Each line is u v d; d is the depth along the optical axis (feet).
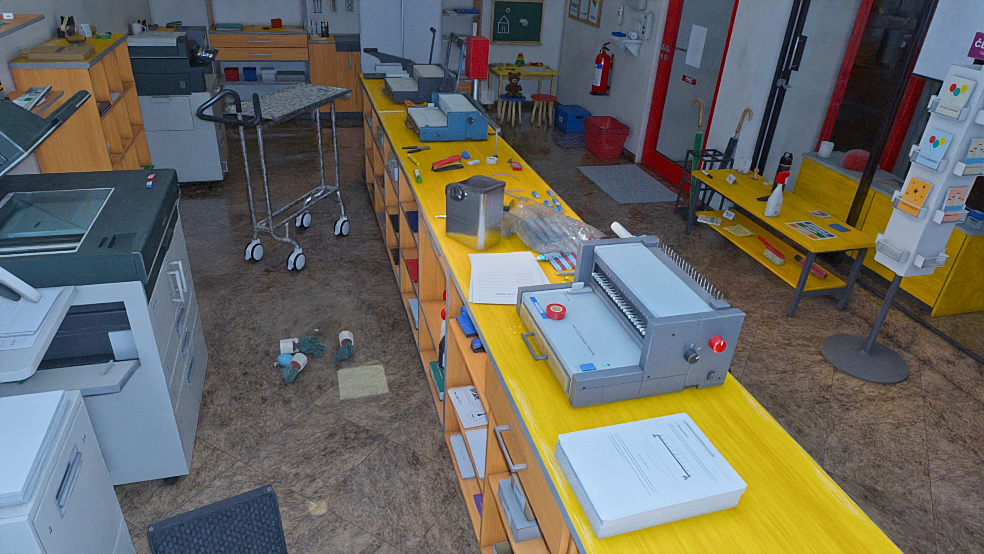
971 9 9.616
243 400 8.891
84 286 5.950
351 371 9.603
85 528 4.590
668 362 4.706
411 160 9.328
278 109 11.252
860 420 9.268
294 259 12.011
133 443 6.949
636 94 18.731
